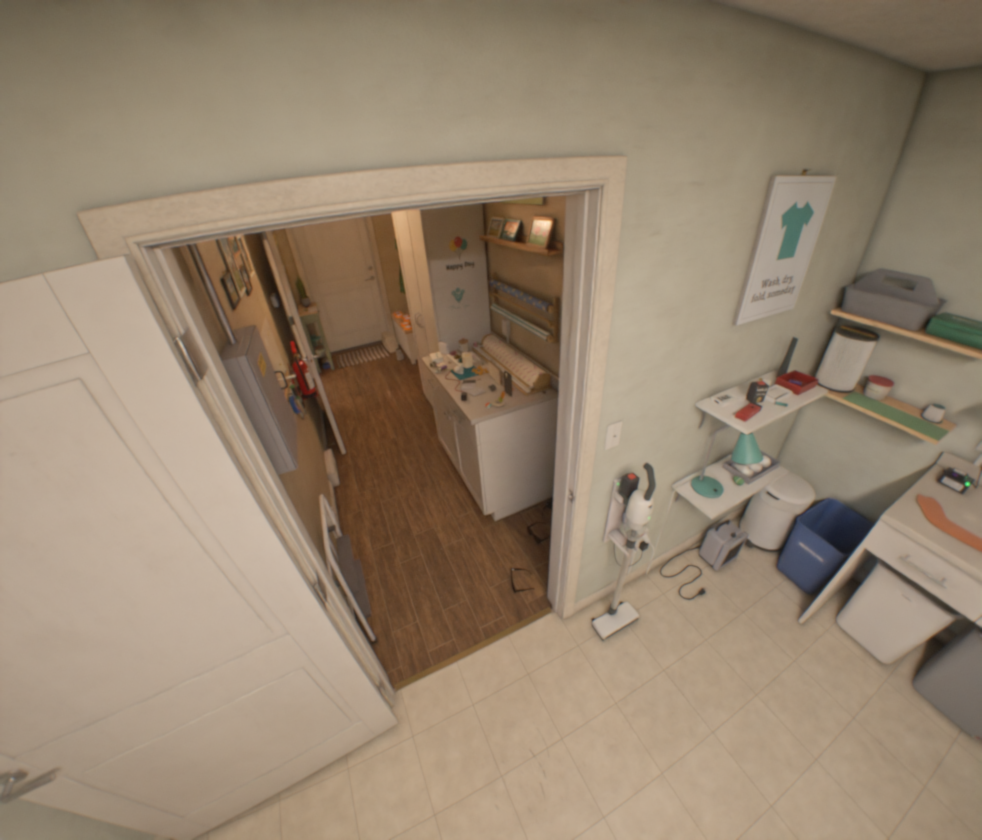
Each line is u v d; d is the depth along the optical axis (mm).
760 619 1871
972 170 1171
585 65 719
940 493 1367
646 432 1460
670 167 924
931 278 1385
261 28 500
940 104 1188
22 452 531
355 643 1324
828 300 1623
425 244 2476
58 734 779
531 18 639
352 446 3468
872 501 1826
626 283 1049
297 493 1728
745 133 970
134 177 521
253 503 785
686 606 1979
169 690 890
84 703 777
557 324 2119
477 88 664
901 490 1688
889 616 1529
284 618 979
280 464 1403
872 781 1253
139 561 710
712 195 1028
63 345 506
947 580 1180
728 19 786
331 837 1285
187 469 683
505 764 1469
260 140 570
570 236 1025
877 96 1127
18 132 435
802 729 1443
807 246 1318
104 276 498
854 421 1821
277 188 601
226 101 527
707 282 1196
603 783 1385
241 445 802
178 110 507
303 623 1024
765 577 2067
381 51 578
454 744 1541
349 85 584
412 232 2683
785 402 1465
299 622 1014
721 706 1565
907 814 1153
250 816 1336
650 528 1918
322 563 1229
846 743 1373
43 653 679
